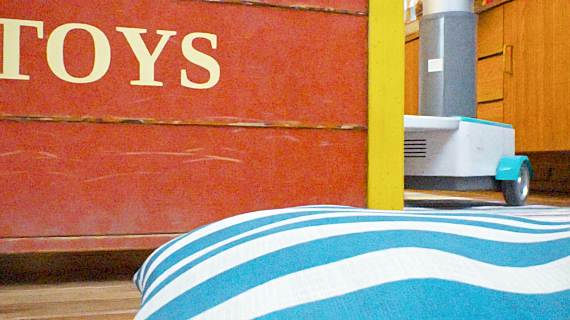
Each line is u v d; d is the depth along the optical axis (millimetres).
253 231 248
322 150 586
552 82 1894
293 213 276
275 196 571
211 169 553
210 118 553
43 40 510
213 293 170
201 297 170
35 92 508
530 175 1544
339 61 592
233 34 560
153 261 294
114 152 527
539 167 2547
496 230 216
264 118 569
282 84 574
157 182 538
